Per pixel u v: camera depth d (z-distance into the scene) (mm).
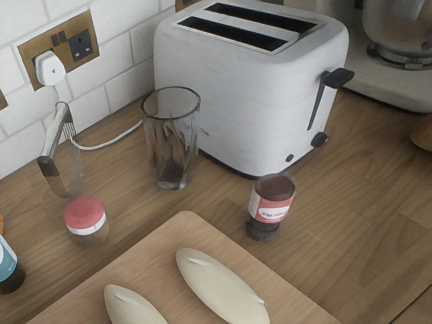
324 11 564
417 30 429
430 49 409
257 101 393
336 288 364
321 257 391
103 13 552
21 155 659
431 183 401
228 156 492
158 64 523
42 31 524
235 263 400
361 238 389
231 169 504
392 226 385
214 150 513
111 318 374
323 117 433
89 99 651
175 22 484
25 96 583
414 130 424
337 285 366
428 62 478
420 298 329
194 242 435
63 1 509
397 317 327
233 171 503
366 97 525
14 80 556
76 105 646
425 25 417
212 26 462
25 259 529
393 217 391
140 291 416
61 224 552
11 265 462
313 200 441
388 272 355
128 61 637
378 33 479
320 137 446
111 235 509
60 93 589
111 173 592
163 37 480
